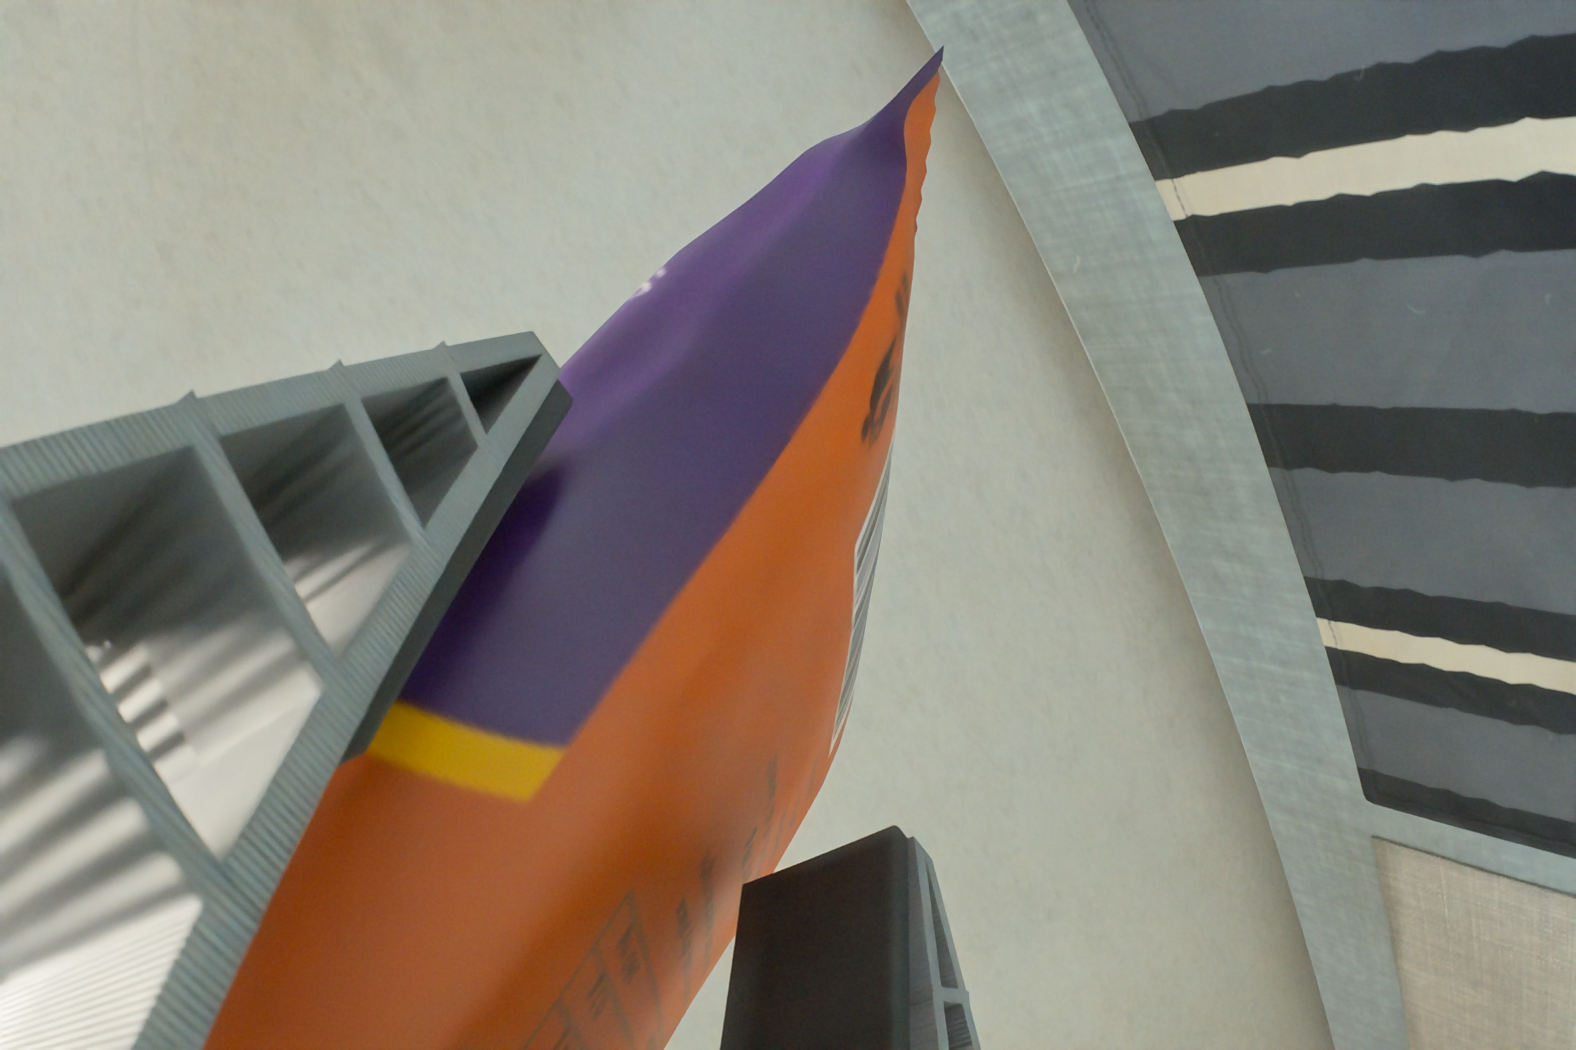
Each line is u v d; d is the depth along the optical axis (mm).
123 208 246
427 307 294
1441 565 263
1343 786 360
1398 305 229
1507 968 326
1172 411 324
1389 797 339
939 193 375
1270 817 414
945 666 393
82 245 242
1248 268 263
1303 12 200
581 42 307
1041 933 432
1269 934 524
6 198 228
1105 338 328
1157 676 451
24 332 236
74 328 243
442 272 295
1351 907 400
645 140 321
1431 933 358
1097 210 295
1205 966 497
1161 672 452
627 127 317
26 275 234
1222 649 376
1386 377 245
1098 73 261
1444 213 202
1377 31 187
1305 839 401
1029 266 398
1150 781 456
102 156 241
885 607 378
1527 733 265
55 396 242
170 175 252
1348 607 306
